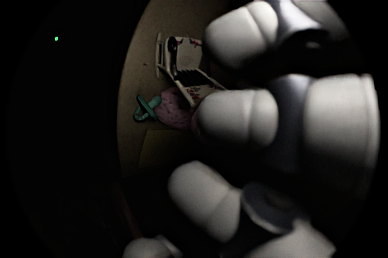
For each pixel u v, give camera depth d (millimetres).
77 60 355
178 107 159
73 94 478
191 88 94
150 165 271
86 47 346
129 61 102
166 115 163
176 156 328
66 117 509
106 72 596
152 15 72
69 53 265
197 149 351
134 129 177
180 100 155
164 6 68
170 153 295
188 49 99
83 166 468
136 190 697
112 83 663
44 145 261
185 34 116
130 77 118
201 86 100
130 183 720
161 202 324
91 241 143
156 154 257
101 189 547
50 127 351
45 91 234
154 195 358
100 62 508
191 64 116
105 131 645
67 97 444
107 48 473
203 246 193
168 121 173
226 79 242
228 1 87
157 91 160
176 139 269
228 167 517
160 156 274
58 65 240
